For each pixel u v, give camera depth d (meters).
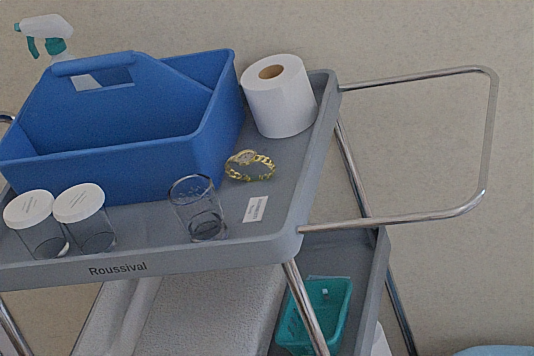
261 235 1.841
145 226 1.955
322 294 2.181
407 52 2.076
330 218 2.337
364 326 2.069
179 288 2.264
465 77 2.083
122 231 1.963
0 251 2.025
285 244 1.772
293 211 1.799
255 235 1.846
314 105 2.049
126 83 2.160
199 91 1.982
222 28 2.121
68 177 1.999
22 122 2.100
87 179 1.994
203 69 2.108
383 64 2.100
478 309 2.403
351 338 2.112
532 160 2.160
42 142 2.118
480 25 2.016
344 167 2.254
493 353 2.333
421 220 1.727
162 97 2.005
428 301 2.417
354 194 2.223
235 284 2.223
